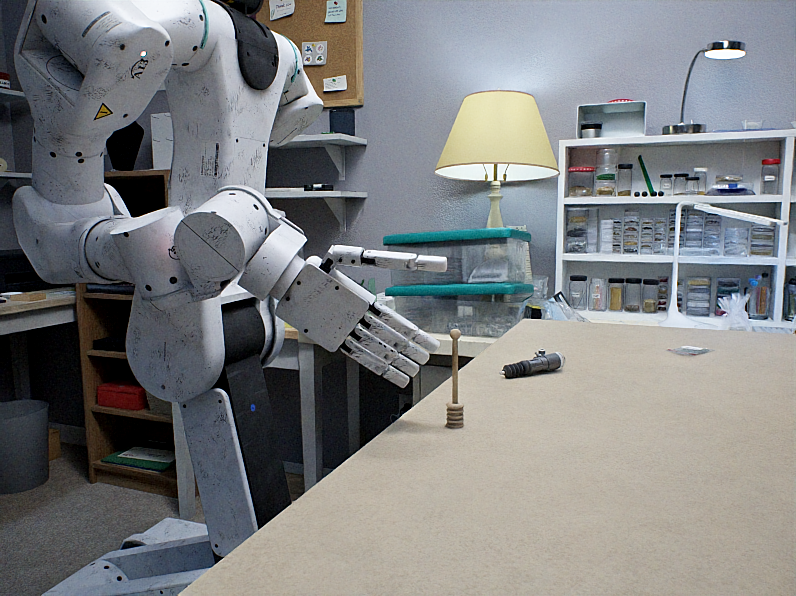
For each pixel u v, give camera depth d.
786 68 1.726
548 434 0.692
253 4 0.979
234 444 0.985
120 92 0.764
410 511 0.517
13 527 2.173
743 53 1.665
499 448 0.652
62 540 2.085
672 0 1.809
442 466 0.607
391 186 2.203
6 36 2.805
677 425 0.718
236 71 0.911
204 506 1.020
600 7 1.882
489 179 2.039
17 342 2.849
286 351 1.992
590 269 1.966
